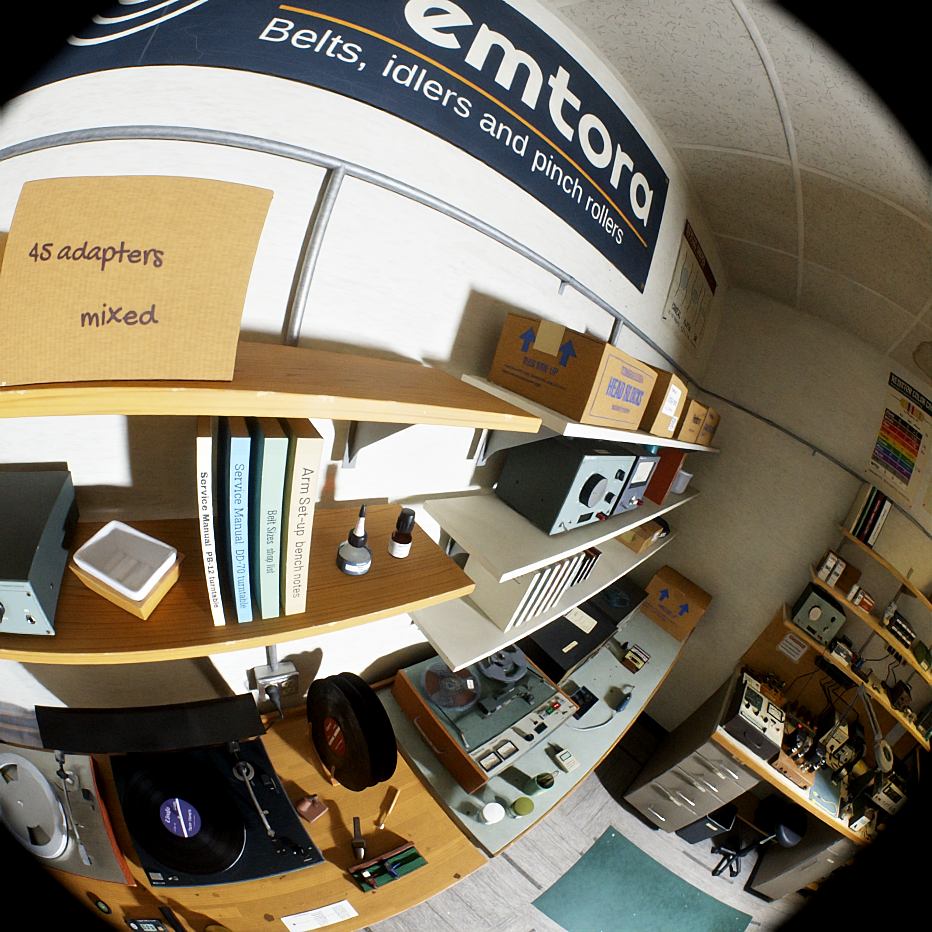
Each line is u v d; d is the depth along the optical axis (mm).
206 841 300
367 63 258
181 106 178
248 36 145
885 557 729
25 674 260
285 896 281
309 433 297
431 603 467
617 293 823
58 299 107
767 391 1342
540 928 503
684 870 657
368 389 304
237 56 163
